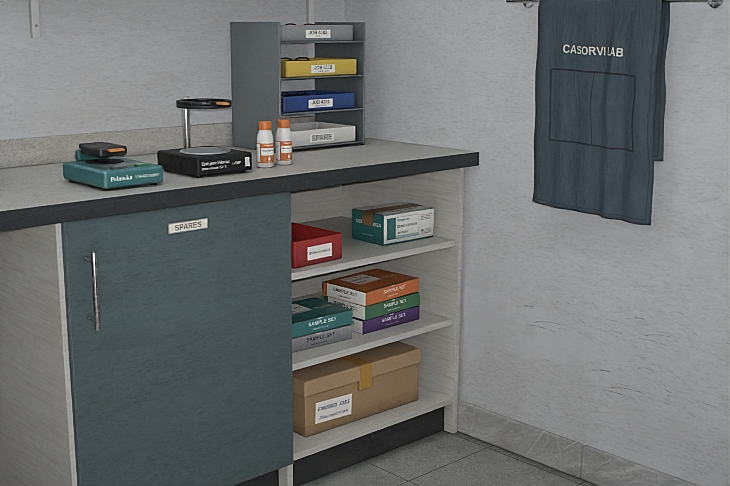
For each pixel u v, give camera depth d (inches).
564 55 99.33
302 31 111.43
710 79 92.11
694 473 99.16
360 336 111.70
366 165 102.37
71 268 82.63
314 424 108.52
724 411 95.81
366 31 124.43
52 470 89.36
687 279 96.79
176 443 92.69
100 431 86.97
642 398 102.45
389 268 125.19
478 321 117.59
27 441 92.60
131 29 107.15
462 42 113.35
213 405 94.91
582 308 106.41
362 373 111.78
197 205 90.09
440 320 117.86
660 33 93.28
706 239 94.72
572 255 106.40
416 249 112.21
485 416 118.05
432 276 119.90
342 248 111.72
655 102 94.52
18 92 99.79
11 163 99.68
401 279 116.60
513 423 114.99
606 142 96.95
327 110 114.92
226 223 92.57
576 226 105.50
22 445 93.63
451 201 115.95
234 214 93.02
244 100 114.40
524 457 114.51
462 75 114.05
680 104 94.71
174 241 89.04
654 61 92.46
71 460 86.27
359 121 119.20
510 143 110.38
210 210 91.13
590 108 98.15
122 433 88.53
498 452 115.88
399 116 122.33
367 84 125.64
